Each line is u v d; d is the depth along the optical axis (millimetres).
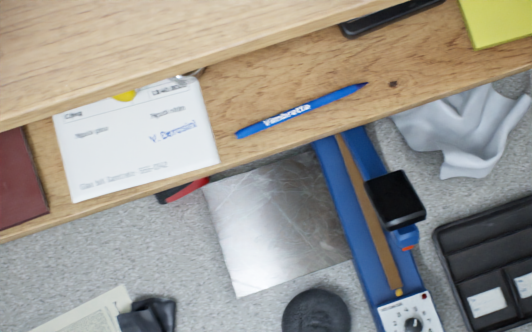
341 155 1230
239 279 1209
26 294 1242
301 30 531
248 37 519
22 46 519
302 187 1236
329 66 850
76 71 515
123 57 517
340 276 1244
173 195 1225
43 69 516
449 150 1202
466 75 847
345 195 1218
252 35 519
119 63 516
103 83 514
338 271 1246
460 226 1250
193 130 837
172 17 522
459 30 856
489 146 1246
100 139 834
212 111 841
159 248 1255
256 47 534
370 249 1202
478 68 848
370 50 853
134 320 1210
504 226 1254
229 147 833
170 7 523
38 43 519
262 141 834
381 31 857
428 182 1272
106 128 837
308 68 849
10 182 816
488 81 857
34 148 835
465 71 847
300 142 841
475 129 1283
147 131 837
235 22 521
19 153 822
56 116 841
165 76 530
